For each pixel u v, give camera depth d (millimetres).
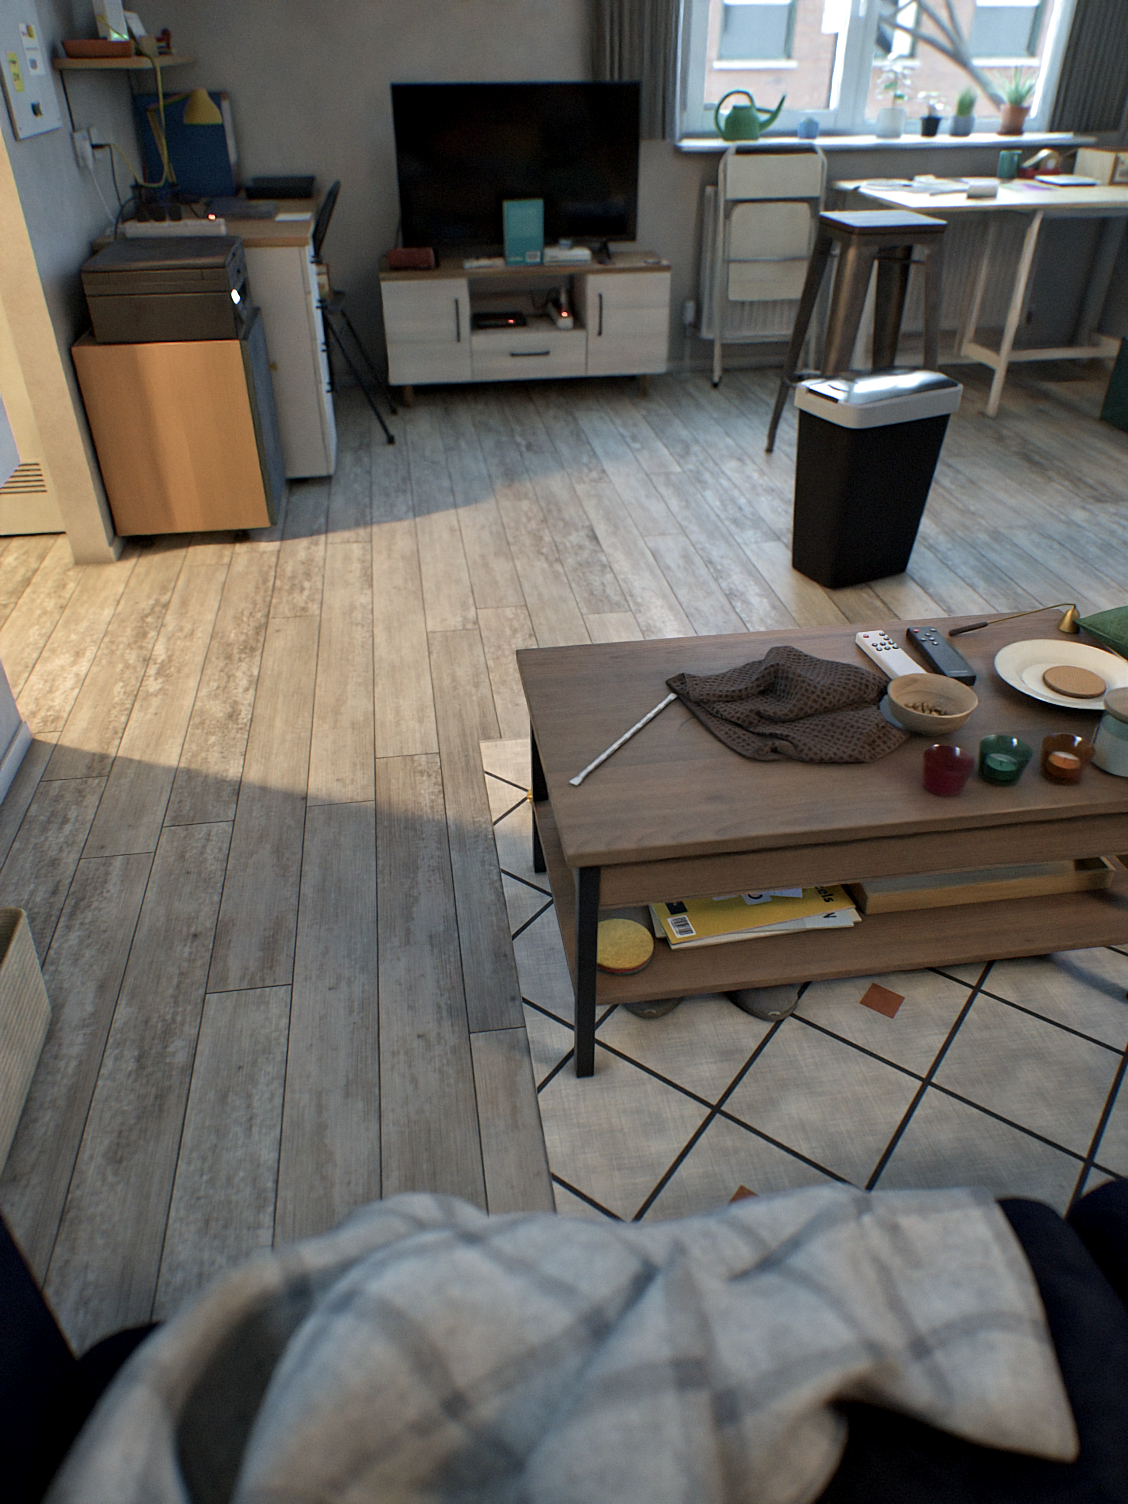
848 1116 1405
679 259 4358
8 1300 684
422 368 4048
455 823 1945
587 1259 694
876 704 1417
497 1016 1559
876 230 3019
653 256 4123
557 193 3957
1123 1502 659
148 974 1633
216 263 2625
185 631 2587
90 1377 734
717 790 1309
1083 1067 1470
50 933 1709
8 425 1498
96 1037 1530
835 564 2715
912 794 1300
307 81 3832
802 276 4268
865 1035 1519
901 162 4277
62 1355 769
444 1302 641
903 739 1385
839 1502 661
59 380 2650
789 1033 1523
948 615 2637
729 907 1499
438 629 2588
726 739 1396
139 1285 1224
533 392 4336
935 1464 678
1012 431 3874
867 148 4230
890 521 2704
